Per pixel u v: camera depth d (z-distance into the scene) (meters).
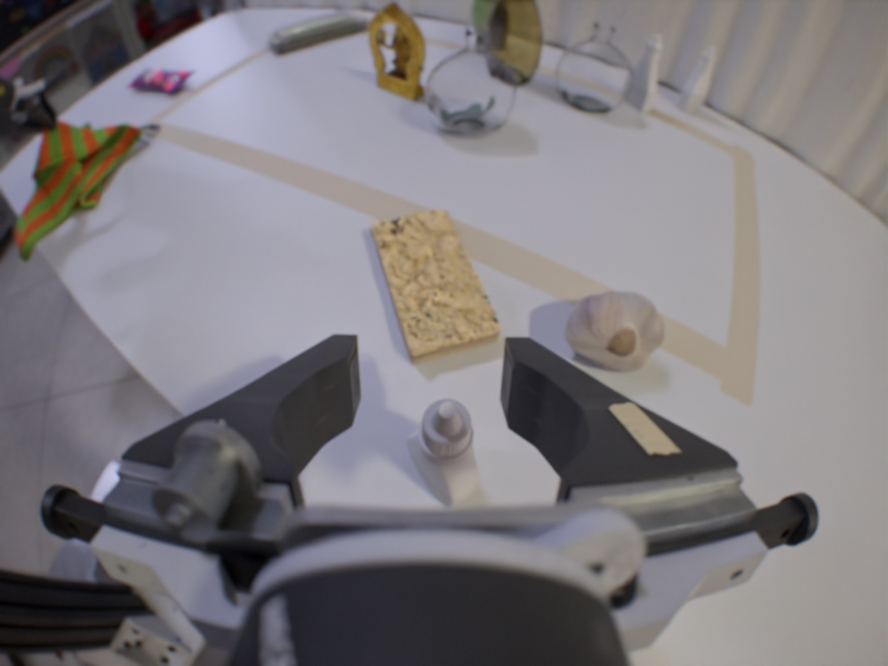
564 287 0.322
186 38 0.704
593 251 0.344
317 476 0.242
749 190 0.419
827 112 0.406
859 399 0.271
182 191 0.381
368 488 0.240
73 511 0.058
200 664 0.334
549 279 0.326
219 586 0.052
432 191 0.376
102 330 0.288
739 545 0.060
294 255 0.332
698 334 0.304
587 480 0.073
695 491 0.069
